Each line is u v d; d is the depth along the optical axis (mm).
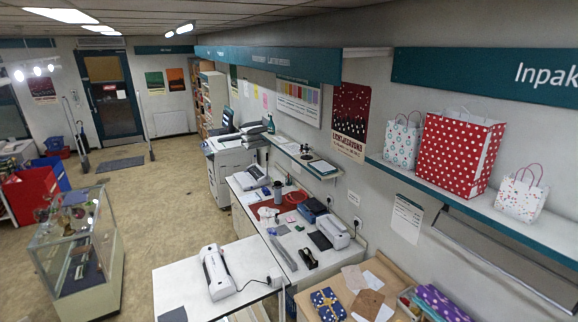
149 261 3144
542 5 952
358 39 1784
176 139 7152
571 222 974
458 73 1232
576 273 1002
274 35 2880
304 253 1993
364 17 1703
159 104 6880
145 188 4740
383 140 1748
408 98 1520
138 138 6914
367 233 2072
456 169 1133
